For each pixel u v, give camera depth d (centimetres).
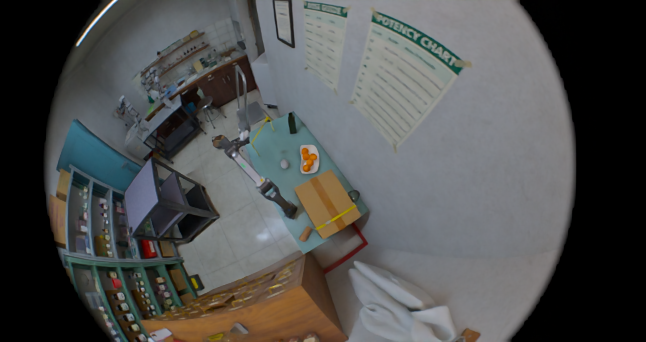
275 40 87.4
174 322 26.0
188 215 153.9
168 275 104.7
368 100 52.9
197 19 117.4
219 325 32.4
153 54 109.3
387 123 50.7
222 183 193.5
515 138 10.7
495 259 16.9
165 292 77.3
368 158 74.8
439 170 37.8
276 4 53.9
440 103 27.8
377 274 57.8
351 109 65.9
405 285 42.6
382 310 35.0
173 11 75.7
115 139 102.2
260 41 225.5
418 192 51.4
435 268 43.4
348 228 171.1
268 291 55.6
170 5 62.5
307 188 91.5
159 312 46.9
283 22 62.7
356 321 43.0
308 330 35.2
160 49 113.1
